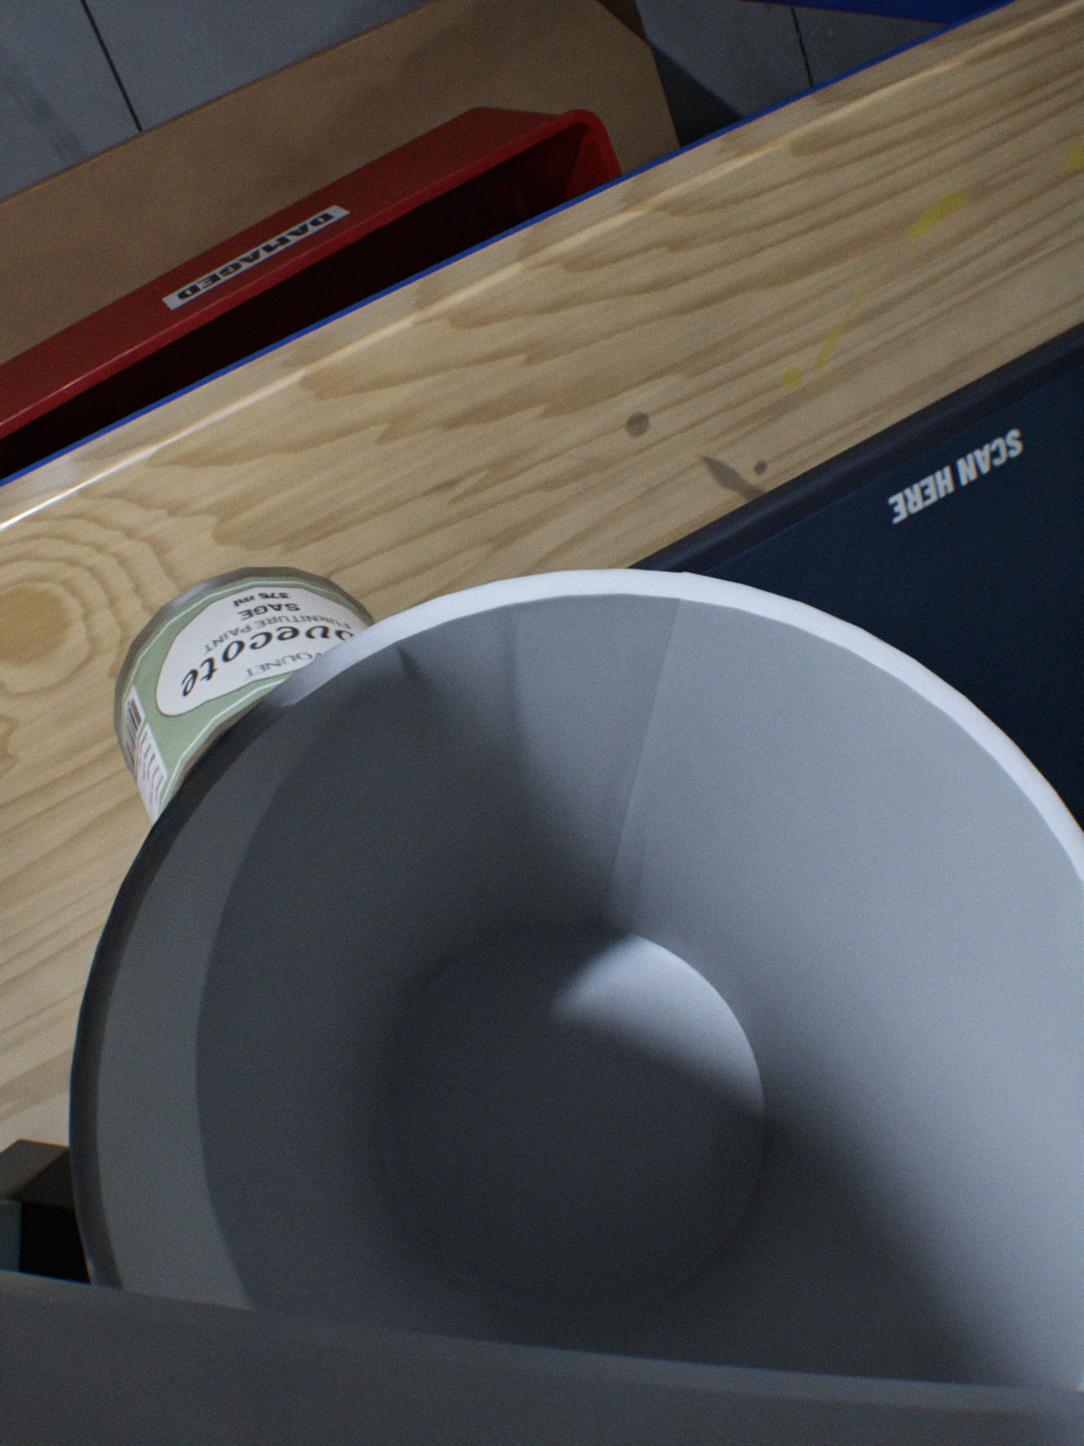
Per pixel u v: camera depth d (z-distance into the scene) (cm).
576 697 13.7
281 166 105.6
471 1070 20.6
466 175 92.8
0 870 47.1
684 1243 19.7
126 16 118.7
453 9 105.5
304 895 14.5
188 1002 12.5
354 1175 18.2
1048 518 55.1
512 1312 19.1
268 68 124.3
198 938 12.5
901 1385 7.4
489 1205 20.0
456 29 106.2
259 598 44.3
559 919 21.0
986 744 11.3
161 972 11.8
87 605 44.8
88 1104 10.7
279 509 45.8
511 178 111.2
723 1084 20.4
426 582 48.6
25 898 47.8
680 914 19.3
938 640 55.4
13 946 48.3
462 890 18.4
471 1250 19.8
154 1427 6.4
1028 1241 11.6
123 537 44.4
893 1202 14.8
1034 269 52.3
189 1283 11.4
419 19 105.0
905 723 11.9
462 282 45.9
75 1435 6.3
